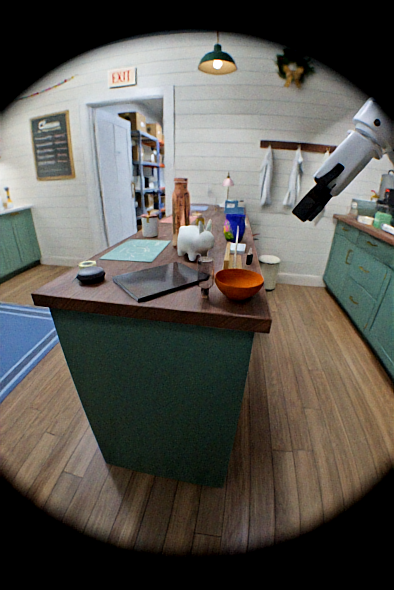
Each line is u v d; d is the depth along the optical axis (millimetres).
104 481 942
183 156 2477
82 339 653
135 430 824
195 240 786
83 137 2519
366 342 1849
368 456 1014
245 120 2213
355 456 1026
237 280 618
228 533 770
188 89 2159
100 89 2262
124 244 1004
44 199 2967
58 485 898
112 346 644
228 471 1005
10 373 1473
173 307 533
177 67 2070
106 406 786
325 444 1103
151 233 1136
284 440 1137
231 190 2552
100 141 2685
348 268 2163
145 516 825
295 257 2761
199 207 2279
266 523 798
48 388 1395
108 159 2932
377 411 1255
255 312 520
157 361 639
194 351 599
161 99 2304
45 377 1474
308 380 1506
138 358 647
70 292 592
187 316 530
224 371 613
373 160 2138
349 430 1163
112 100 2300
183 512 847
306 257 2737
